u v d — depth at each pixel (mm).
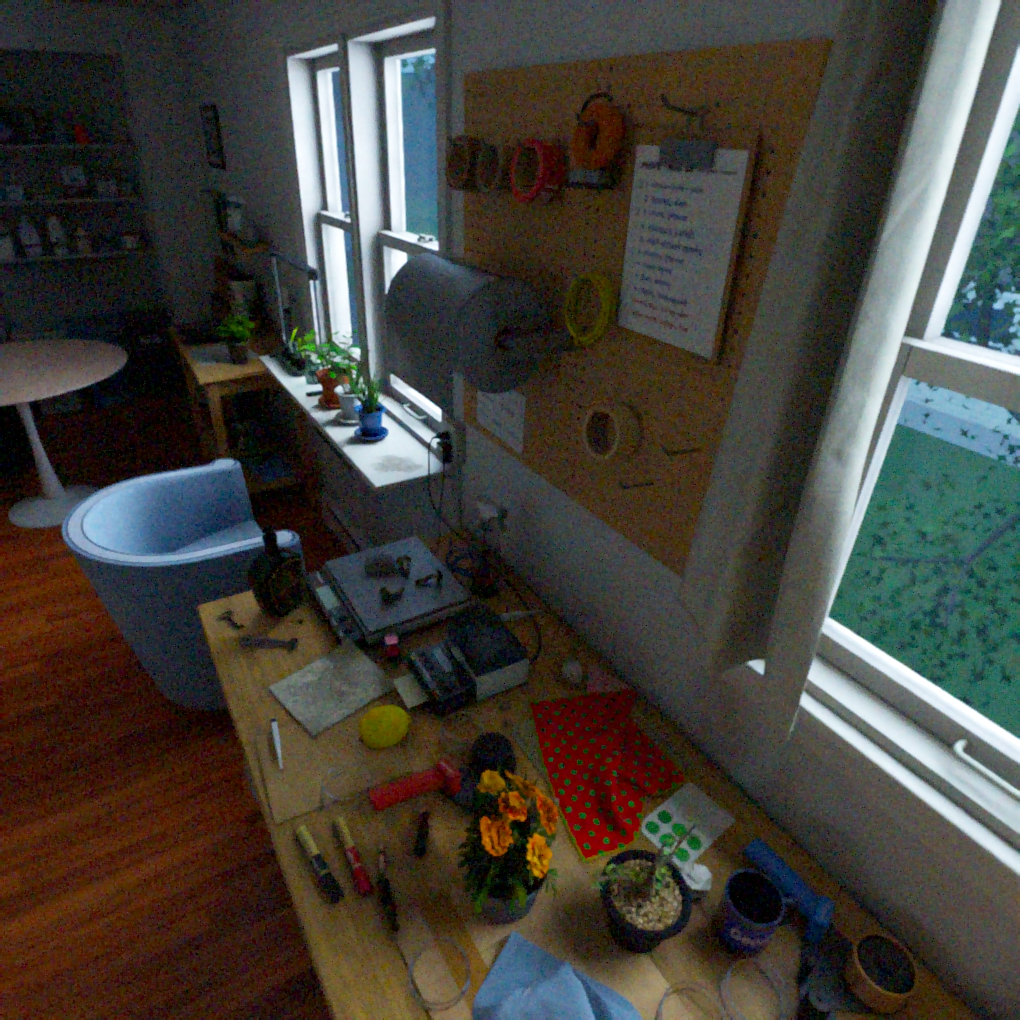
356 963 885
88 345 3298
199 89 3660
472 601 1542
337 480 3061
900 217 591
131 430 4182
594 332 1081
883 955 859
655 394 1076
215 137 3520
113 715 2162
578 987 835
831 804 998
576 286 1182
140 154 3925
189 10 3428
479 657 1346
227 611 1520
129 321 4685
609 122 954
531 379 1384
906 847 899
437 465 1923
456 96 1416
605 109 957
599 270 1119
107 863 1720
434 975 873
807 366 722
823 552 762
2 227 3969
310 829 1057
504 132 1253
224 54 3011
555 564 1540
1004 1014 824
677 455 1067
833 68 654
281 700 1291
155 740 2081
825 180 715
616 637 1395
